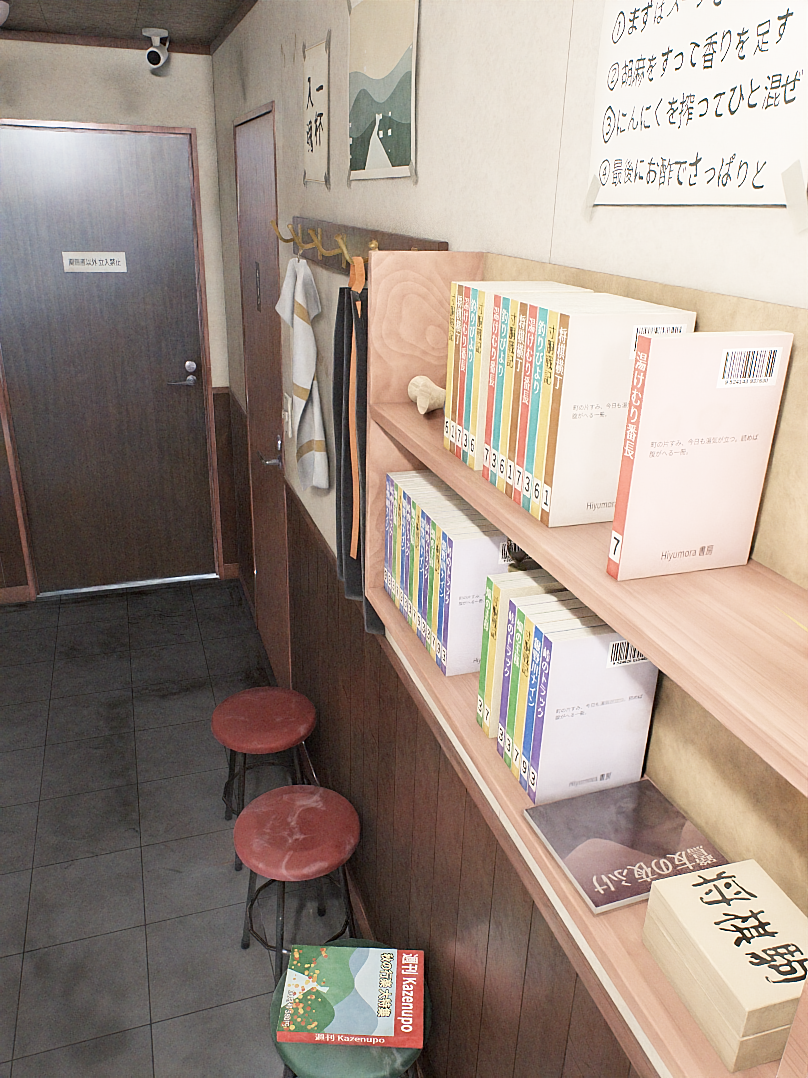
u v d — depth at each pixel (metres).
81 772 2.787
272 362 2.685
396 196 1.385
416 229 1.311
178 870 2.400
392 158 1.368
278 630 3.134
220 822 2.586
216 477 3.977
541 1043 1.156
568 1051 1.075
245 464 3.576
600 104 0.790
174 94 3.335
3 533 3.767
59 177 3.372
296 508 2.533
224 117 3.164
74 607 3.870
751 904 0.599
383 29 1.350
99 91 3.251
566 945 1.037
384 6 1.338
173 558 4.135
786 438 0.604
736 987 0.535
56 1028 1.941
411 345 1.079
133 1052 1.893
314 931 2.215
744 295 0.642
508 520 0.718
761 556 0.641
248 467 3.492
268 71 2.290
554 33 0.866
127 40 3.213
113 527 3.981
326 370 1.984
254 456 3.290
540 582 0.821
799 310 0.581
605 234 0.813
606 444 0.685
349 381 1.517
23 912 2.247
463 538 0.921
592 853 0.712
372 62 1.415
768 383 0.580
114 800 2.665
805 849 0.627
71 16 2.819
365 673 1.910
